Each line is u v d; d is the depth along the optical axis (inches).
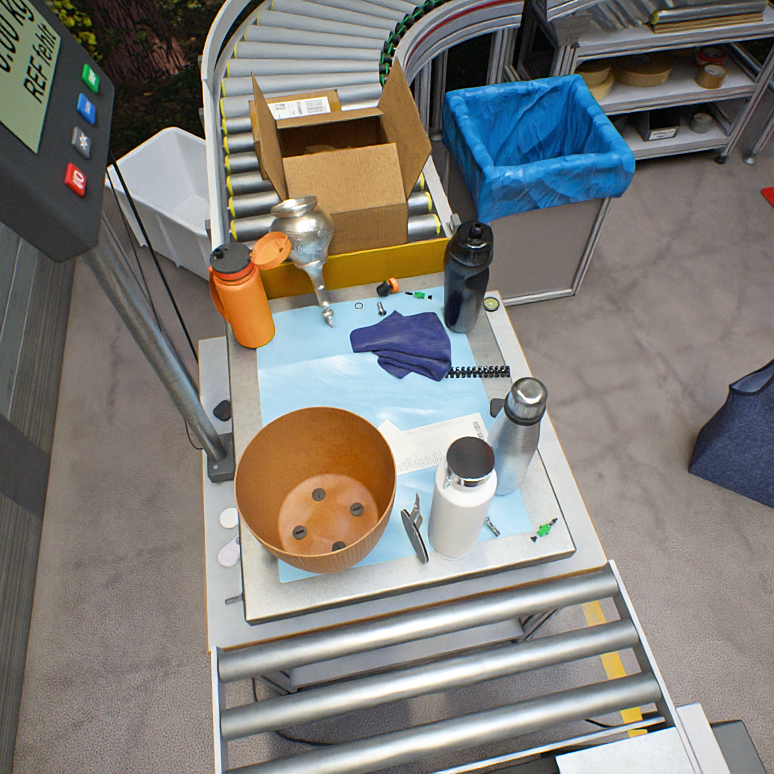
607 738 57.19
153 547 68.27
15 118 16.37
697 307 86.88
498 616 32.50
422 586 33.60
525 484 36.45
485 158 67.52
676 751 28.85
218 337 48.13
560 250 79.96
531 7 90.68
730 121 101.78
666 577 65.53
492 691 59.59
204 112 52.17
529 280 83.98
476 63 103.57
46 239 17.53
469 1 71.06
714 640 61.89
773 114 97.42
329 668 55.12
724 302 87.33
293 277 45.87
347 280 47.42
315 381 40.84
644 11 88.14
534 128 80.38
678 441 74.80
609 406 77.78
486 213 70.10
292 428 32.68
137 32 88.68
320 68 62.39
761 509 69.69
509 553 34.11
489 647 61.86
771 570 65.77
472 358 41.73
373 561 33.94
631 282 89.78
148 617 64.01
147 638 62.83
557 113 79.15
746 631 62.32
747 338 83.61
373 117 48.99
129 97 96.40
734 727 29.73
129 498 71.65
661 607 63.79
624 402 78.09
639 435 75.35
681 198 100.14
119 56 90.94
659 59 94.60
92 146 19.80
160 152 92.27
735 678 59.88
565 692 30.53
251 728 29.68
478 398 39.87
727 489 71.14
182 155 95.20
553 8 75.31
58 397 79.84
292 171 41.29
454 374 40.89
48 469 73.59
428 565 33.80
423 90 74.42
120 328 86.30
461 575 33.55
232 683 60.34
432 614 32.46
